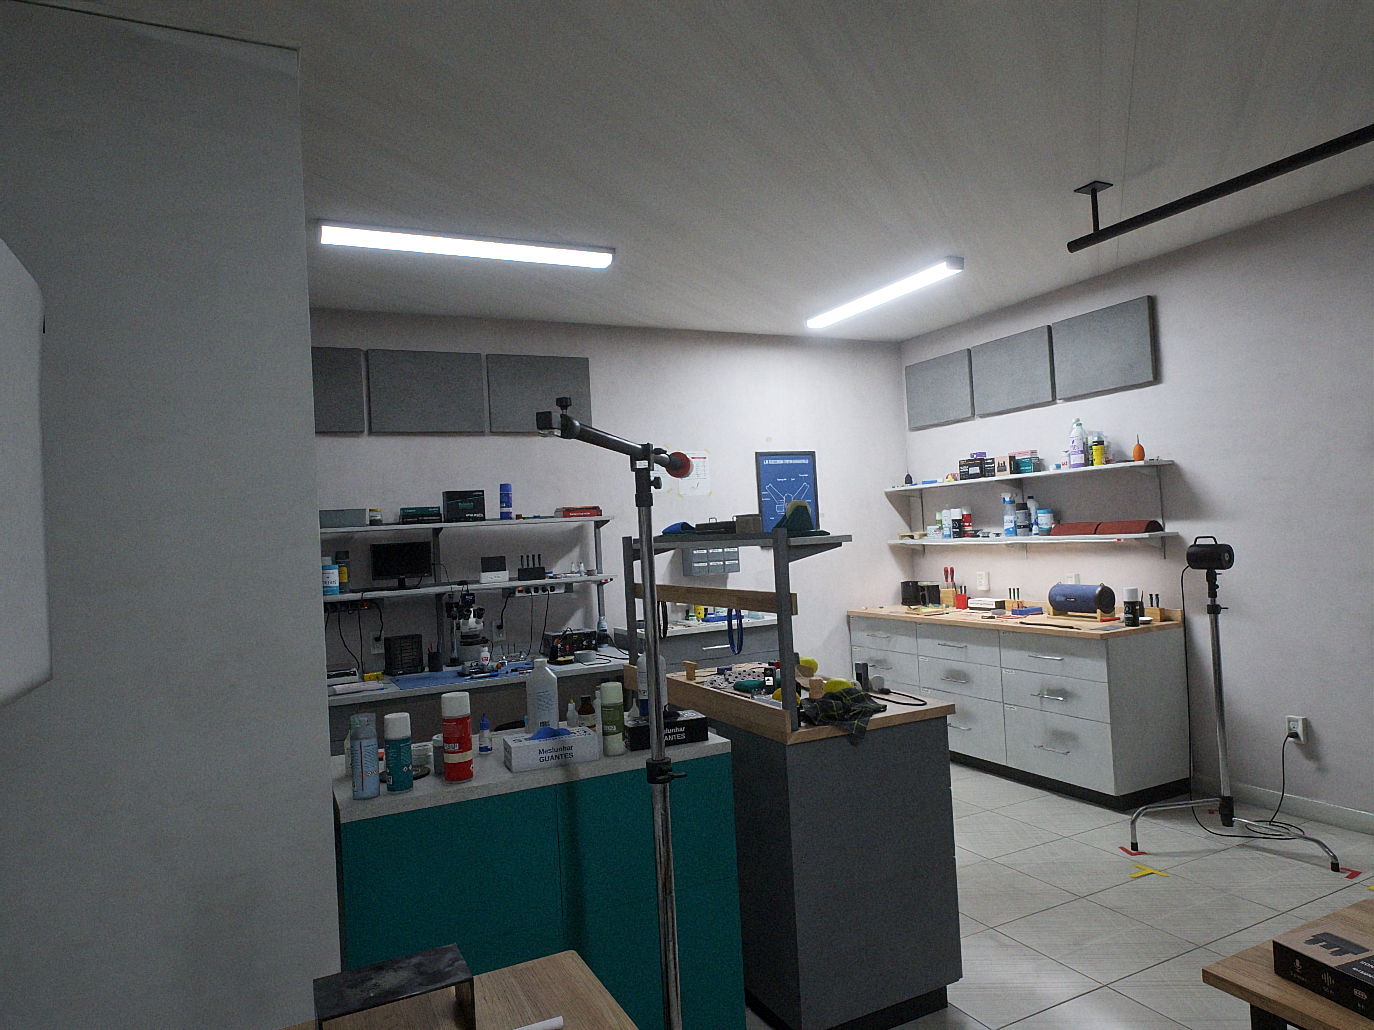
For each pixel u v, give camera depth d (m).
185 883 1.624
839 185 3.275
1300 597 3.890
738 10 2.137
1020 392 5.197
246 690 1.681
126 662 1.597
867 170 3.150
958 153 3.047
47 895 1.532
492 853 2.007
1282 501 3.941
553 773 2.076
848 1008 2.390
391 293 4.336
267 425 1.716
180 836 1.623
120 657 1.594
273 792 1.694
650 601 1.644
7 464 1.123
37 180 1.568
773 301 4.896
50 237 1.573
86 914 1.556
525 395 4.939
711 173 3.100
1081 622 4.546
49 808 1.538
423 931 1.934
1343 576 3.733
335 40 2.168
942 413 5.790
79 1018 1.545
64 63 1.593
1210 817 3.984
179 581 1.640
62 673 1.554
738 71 2.421
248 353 1.707
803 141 2.884
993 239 4.016
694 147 2.883
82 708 1.565
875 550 6.033
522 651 4.878
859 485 5.996
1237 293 4.081
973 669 4.883
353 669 4.240
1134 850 3.644
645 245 3.830
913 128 2.833
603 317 5.041
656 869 1.639
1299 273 3.838
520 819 2.039
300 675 1.724
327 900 1.729
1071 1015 2.480
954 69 2.475
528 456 4.978
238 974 1.656
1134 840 3.646
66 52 1.595
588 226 3.558
